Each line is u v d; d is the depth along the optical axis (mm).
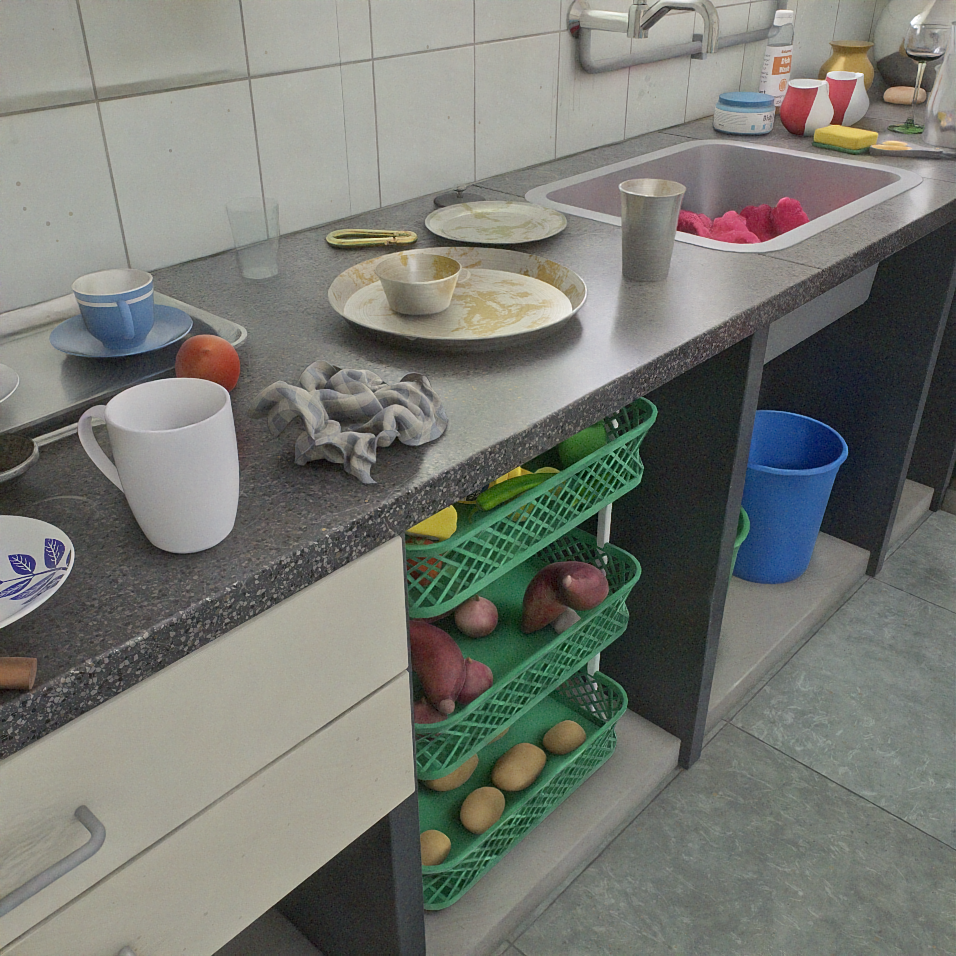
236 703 716
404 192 1444
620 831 1480
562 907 1370
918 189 1502
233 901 796
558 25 1561
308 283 1154
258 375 937
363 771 867
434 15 1369
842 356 1876
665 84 1830
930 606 1939
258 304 1097
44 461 798
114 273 981
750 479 1785
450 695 1175
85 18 1028
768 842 1462
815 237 1300
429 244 1279
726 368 1234
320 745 808
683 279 1163
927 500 2193
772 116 1828
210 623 652
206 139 1179
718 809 1514
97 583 658
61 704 587
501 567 1083
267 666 726
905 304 1756
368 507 738
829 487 1813
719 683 1667
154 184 1150
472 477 811
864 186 1626
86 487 763
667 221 1115
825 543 2021
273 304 1097
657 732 1571
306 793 817
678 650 1487
